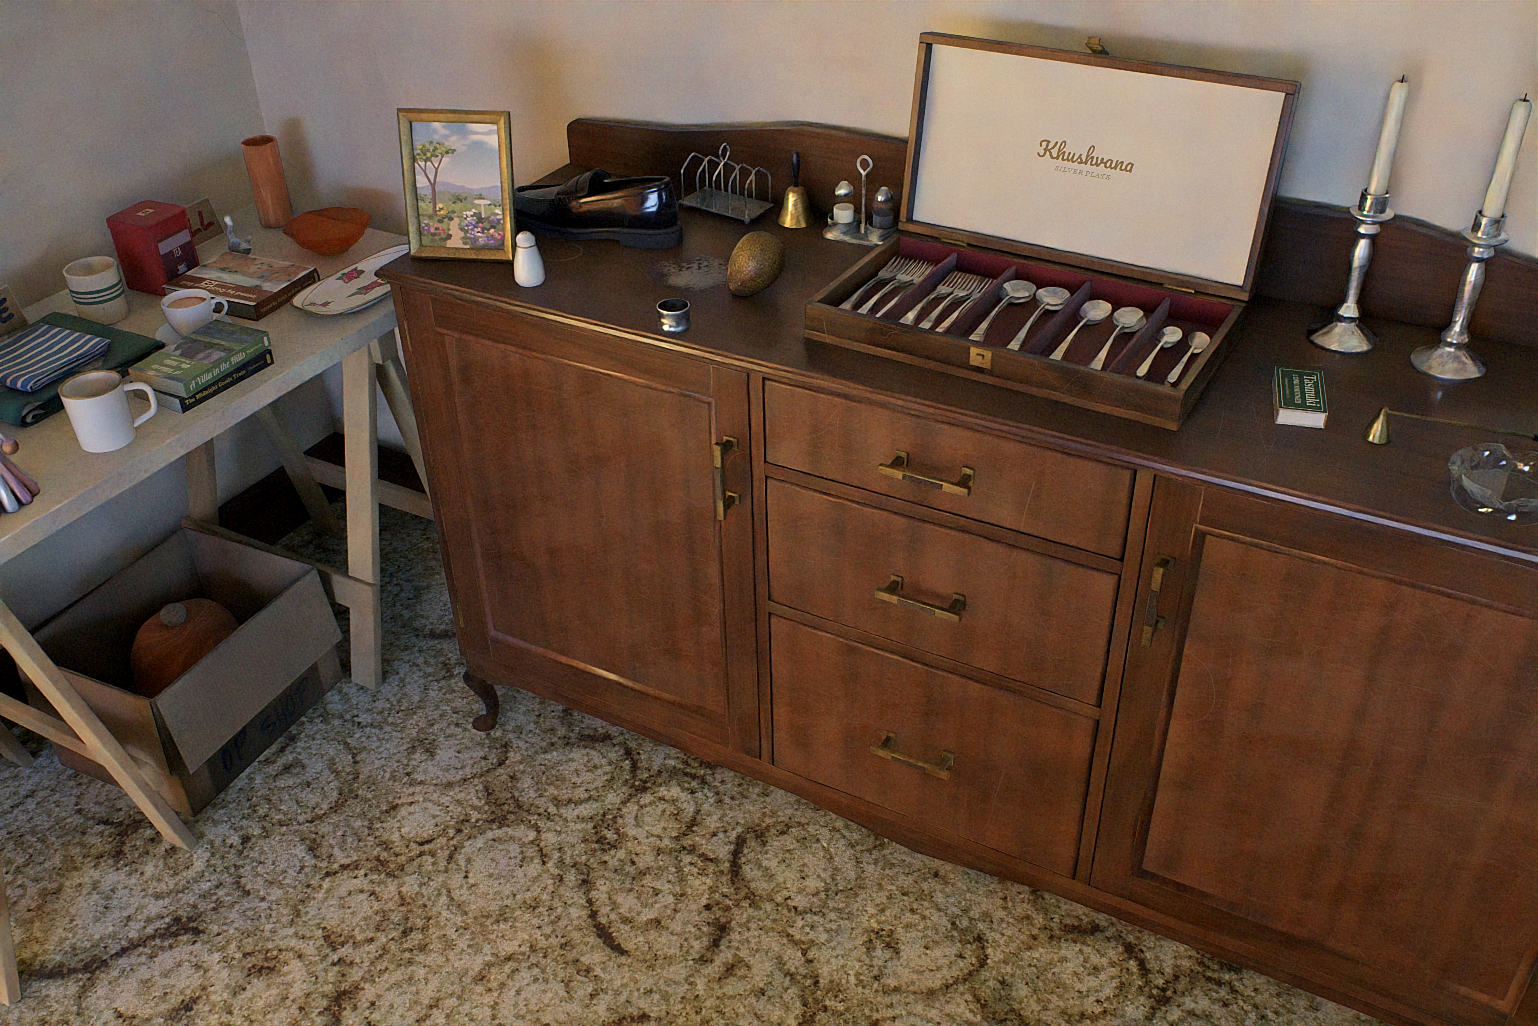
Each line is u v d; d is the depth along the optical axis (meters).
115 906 2.251
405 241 2.592
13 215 2.365
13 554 1.837
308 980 2.124
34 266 2.423
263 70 2.706
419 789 2.451
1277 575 1.597
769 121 2.208
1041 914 2.195
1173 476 1.589
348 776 2.482
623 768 2.482
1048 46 1.929
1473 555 1.464
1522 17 1.637
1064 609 1.763
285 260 2.533
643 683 2.275
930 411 1.695
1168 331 1.776
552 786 2.450
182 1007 2.089
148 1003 2.096
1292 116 1.699
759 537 1.968
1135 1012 2.044
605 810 2.400
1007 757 1.945
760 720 2.170
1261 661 1.667
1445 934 1.739
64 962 2.162
